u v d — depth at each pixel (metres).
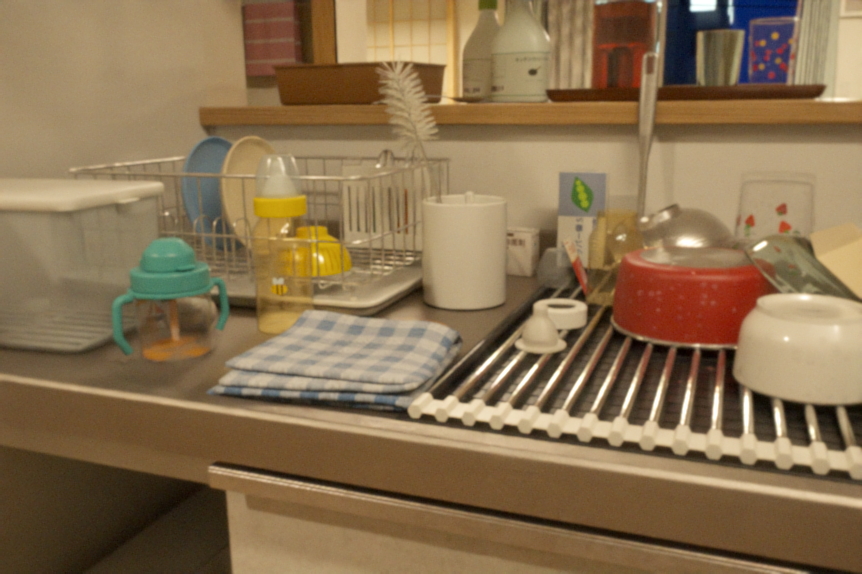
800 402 0.588
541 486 0.527
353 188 1.111
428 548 0.600
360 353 0.690
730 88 1.083
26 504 1.029
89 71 1.072
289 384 0.625
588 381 0.667
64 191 0.761
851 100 0.959
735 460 0.517
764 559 0.494
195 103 1.284
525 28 1.221
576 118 1.079
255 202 0.796
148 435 0.644
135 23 1.146
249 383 0.631
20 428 0.762
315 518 0.632
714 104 1.013
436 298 0.914
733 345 0.714
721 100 1.100
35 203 0.717
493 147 1.155
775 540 0.479
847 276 0.657
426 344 0.708
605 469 0.509
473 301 0.902
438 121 1.150
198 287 0.729
